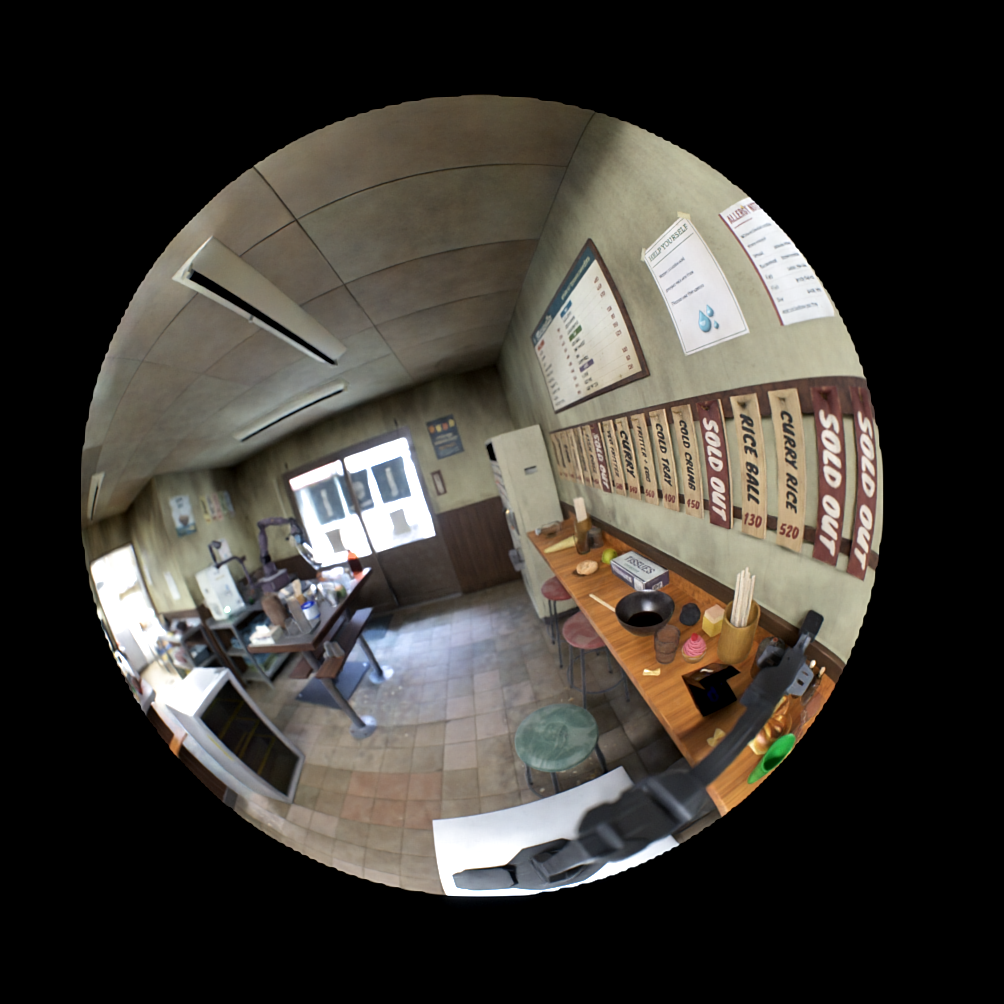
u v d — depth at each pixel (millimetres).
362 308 1091
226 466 2557
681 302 427
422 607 3059
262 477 2782
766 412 319
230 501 2541
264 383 1343
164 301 276
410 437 2837
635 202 339
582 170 381
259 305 665
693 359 481
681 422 581
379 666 1962
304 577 2994
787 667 152
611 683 1336
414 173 399
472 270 1046
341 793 798
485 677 1739
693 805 71
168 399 782
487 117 176
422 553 3097
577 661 1632
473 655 2022
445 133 242
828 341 105
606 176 336
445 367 2442
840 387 116
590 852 70
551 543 1535
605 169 313
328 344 1250
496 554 3070
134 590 2093
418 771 1013
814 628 169
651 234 378
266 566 1688
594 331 832
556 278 920
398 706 1581
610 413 972
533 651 1882
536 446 1922
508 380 2468
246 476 2762
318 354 1215
